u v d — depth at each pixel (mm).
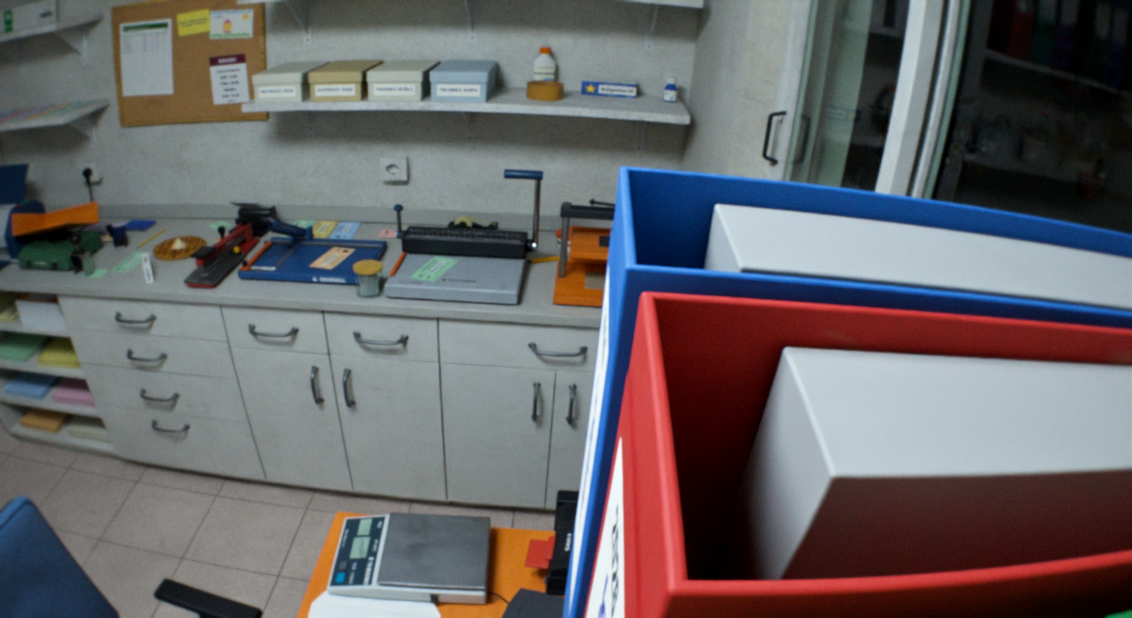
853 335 136
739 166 1480
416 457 2180
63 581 1070
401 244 2195
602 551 156
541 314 1838
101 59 2025
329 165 2250
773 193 207
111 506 2186
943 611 75
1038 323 132
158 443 2247
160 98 2106
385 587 1154
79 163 2214
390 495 2292
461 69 1841
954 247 192
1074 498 105
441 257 2001
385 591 1154
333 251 2056
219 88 2088
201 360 2017
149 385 2093
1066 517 108
